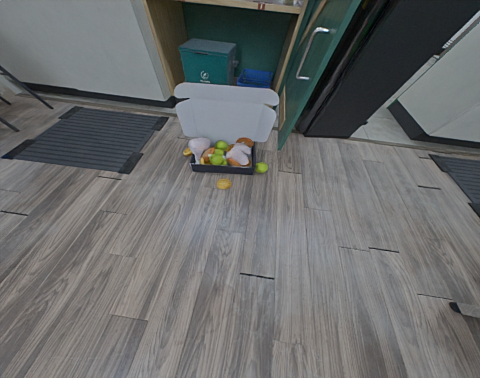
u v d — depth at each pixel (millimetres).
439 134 947
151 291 510
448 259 625
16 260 538
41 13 700
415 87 1110
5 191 683
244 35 1026
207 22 995
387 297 538
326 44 417
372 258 610
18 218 620
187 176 787
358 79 697
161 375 409
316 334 473
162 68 912
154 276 534
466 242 671
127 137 920
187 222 650
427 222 716
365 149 991
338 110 840
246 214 686
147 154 858
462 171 919
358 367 438
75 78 961
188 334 457
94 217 639
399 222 708
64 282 510
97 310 476
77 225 618
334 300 525
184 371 416
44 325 450
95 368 410
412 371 440
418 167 924
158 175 780
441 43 583
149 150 876
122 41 751
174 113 1094
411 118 1101
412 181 857
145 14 710
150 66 835
